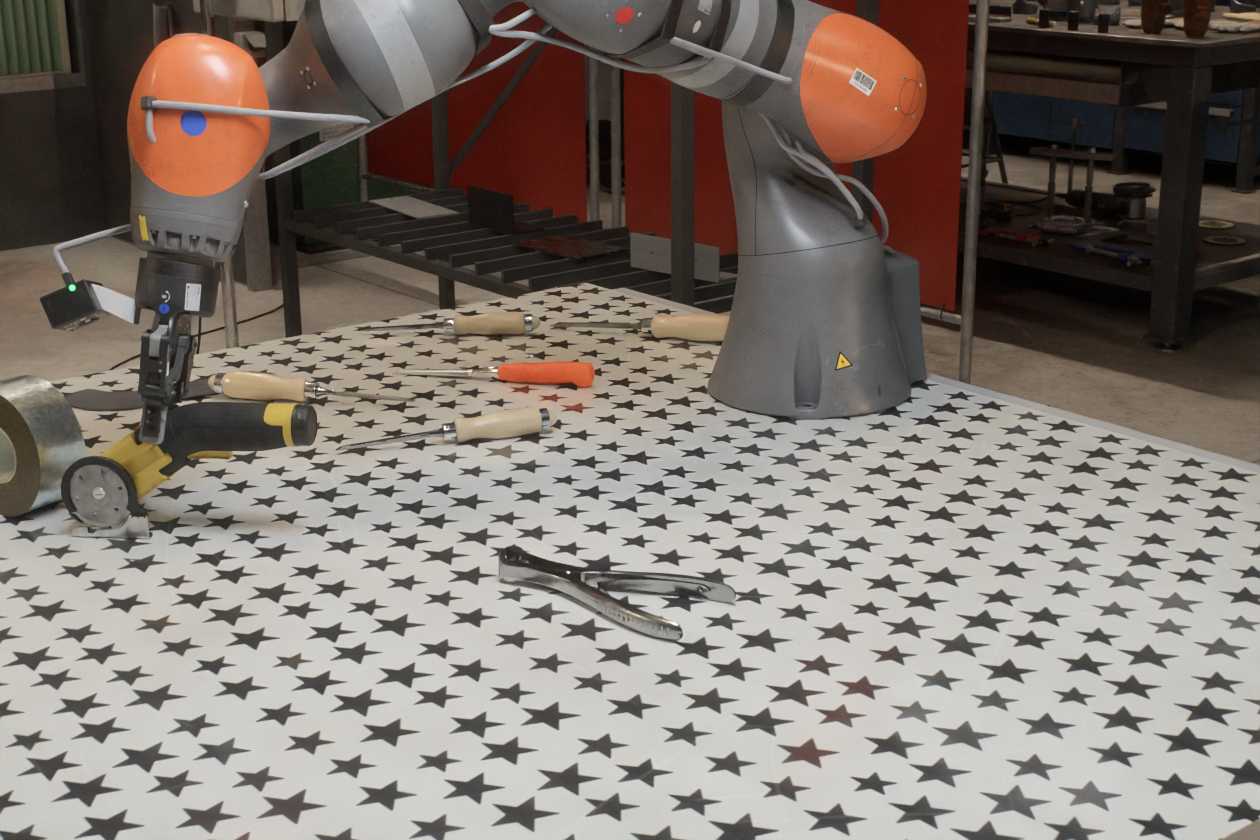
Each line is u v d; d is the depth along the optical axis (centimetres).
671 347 237.9
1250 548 167.4
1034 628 150.8
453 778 127.5
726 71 188.8
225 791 126.2
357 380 224.7
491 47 549.0
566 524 175.6
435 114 517.2
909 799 123.9
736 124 207.4
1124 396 459.3
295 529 175.2
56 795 125.9
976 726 134.1
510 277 416.6
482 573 163.9
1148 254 516.8
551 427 205.3
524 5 531.8
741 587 160.0
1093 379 474.3
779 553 167.6
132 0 613.5
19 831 121.3
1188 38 472.5
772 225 207.0
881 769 128.0
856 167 391.3
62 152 652.3
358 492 185.1
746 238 209.7
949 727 134.0
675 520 176.3
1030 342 510.6
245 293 579.8
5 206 644.0
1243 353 496.8
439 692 140.7
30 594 160.5
